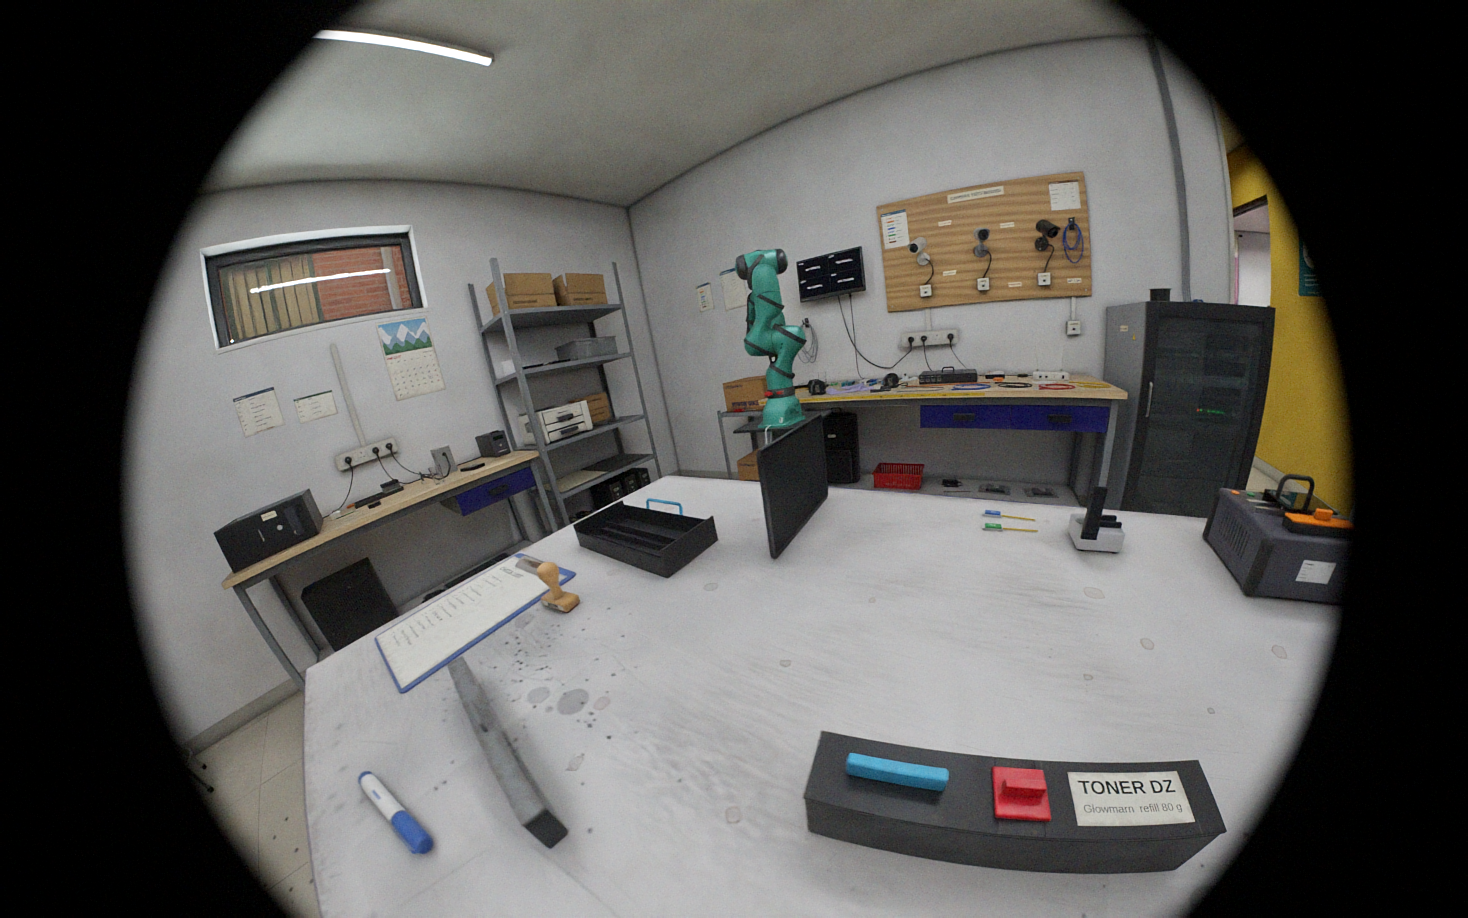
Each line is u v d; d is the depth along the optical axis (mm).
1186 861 95
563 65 1098
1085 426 1265
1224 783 124
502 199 1959
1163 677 221
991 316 1745
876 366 2233
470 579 643
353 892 144
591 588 559
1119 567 365
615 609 497
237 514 1053
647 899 175
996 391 1407
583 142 1732
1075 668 267
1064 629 312
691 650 402
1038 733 227
